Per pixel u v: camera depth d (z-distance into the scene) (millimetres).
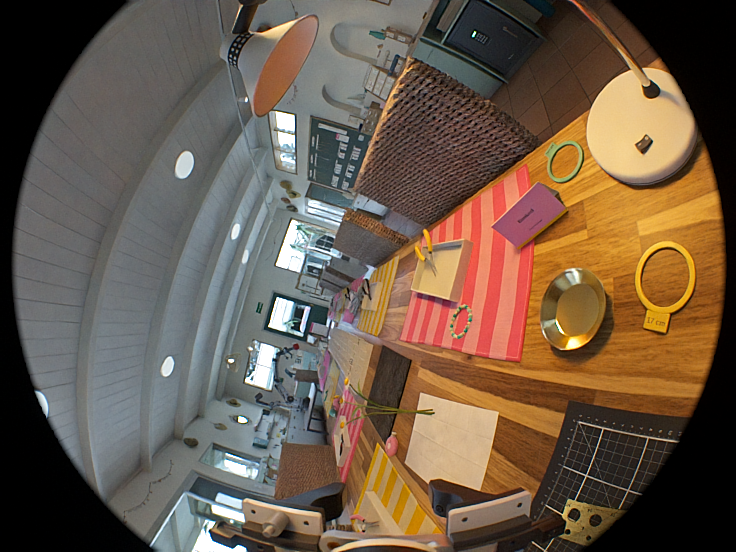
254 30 1823
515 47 1266
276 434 4554
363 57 2232
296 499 101
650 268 126
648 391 95
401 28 1715
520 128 350
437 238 643
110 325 1444
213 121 2346
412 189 650
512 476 188
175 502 1440
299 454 947
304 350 6529
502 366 293
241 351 6079
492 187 437
